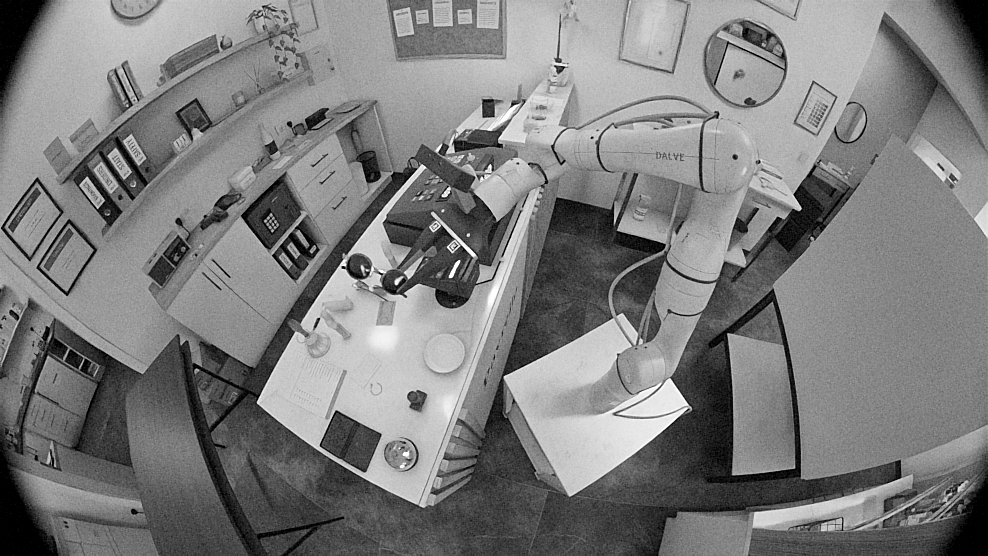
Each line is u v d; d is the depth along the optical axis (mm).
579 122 1812
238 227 1199
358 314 788
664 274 385
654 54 1252
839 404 476
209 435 638
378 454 553
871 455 258
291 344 717
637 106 1569
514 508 1110
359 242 970
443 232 491
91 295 460
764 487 955
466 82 1799
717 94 1267
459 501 1131
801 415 649
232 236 1170
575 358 816
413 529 1023
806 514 427
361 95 2063
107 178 421
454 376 682
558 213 2381
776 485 936
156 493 360
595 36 1302
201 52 731
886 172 355
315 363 684
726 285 1897
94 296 480
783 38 771
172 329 1021
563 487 600
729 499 975
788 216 1276
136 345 751
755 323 1668
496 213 466
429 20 1440
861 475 680
